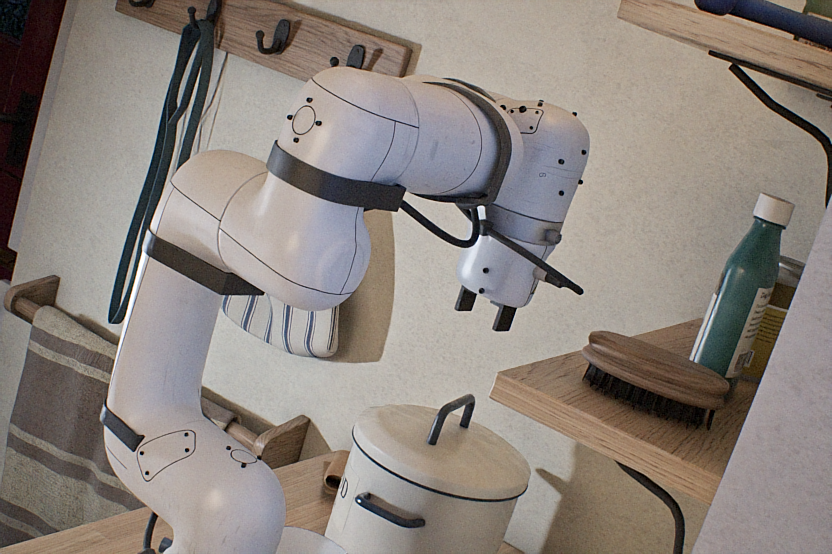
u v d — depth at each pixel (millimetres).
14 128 2045
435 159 838
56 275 1955
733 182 1385
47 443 1860
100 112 1888
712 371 980
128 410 903
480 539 1310
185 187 859
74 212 1927
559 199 966
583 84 1474
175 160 1812
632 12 885
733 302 1043
